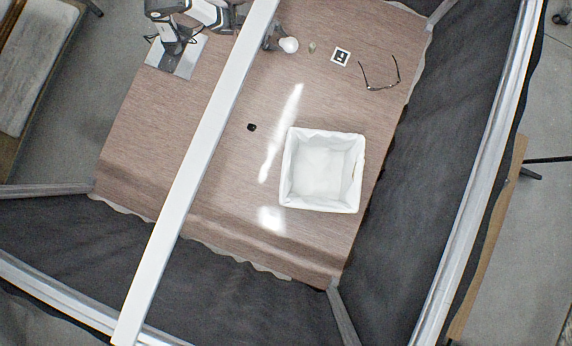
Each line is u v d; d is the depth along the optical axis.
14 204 0.868
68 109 2.191
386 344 0.709
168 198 0.517
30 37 1.992
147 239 1.068
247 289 1.018
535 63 0.585
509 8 0.758
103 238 0.906
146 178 1.282
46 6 2.017
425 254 0.727
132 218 1.204
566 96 2.311
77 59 2.230
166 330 0.616
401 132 1.250
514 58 0.577
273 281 1.179
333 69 1.351
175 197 0.518
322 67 1.351
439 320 0.525
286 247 1.271
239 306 0.868
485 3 0.909
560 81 2.322
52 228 0.842
